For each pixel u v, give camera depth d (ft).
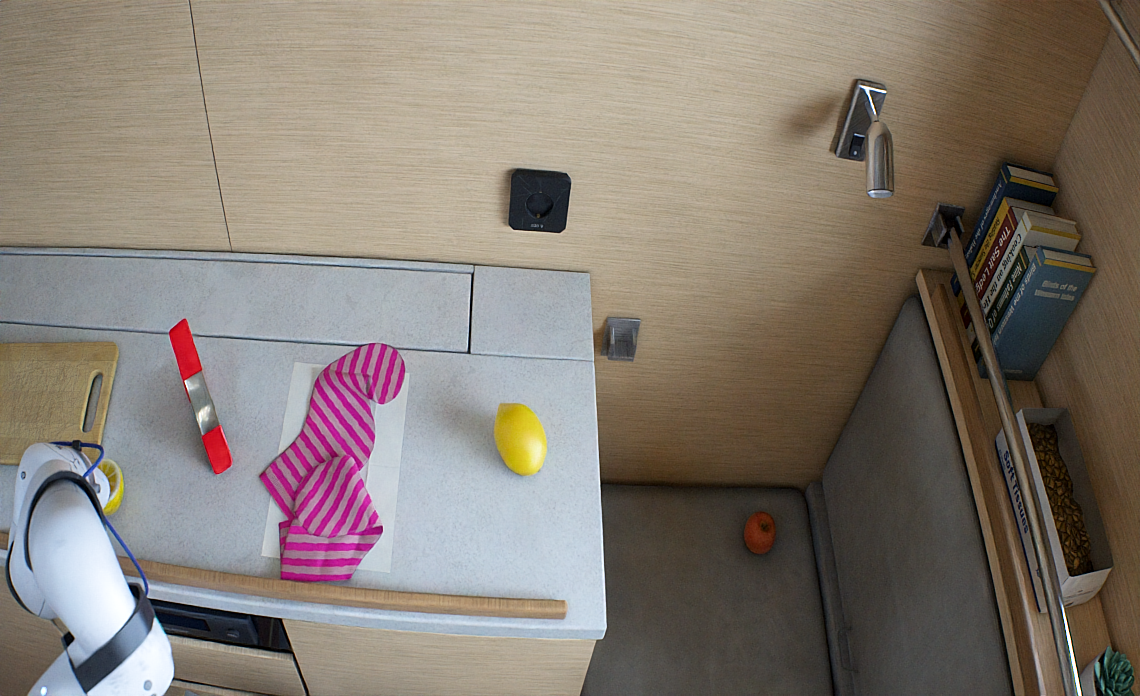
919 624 3.742
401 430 3.482
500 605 3.059
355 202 3.738
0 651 3.793
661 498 5.174
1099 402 3.233
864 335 4.427
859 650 4.404
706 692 4.542
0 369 3.294
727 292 4.186
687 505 5.163
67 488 2.017
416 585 3.135
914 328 4.036
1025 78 3.264
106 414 3.298
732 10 3.133
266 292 3.777
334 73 3.276
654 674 4.575
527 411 3.368
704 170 3.671
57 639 3.544
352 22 3.124
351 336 3.704
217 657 3.502
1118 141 3.046
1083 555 3.110
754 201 3.792
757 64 3.299
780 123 3.497
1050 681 2.893
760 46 3.241
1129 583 2.924
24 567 2.048
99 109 3.267
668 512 5.122
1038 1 2.989
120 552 3.002
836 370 4.621
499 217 3.831
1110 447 3.136
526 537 3.297
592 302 4.214
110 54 3.088
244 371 3.536
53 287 3.638
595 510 3.394
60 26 2.952
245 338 3.646
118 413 3.331
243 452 3.329
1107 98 3.102
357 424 3.457
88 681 1.817
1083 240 3.356
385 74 3.296
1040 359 3.640
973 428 3.487
